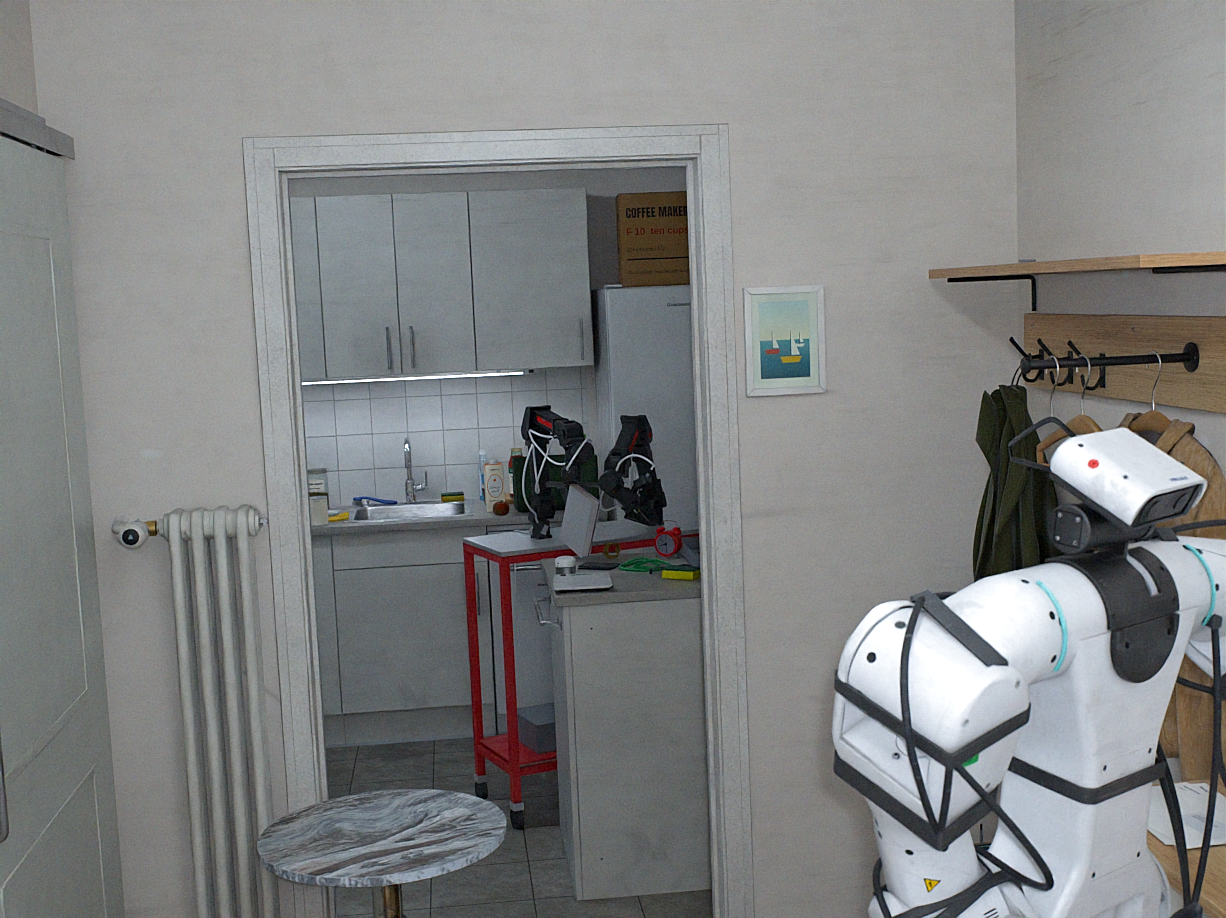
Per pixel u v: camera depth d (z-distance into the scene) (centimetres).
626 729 427.6
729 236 326.2
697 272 332.9
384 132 316.8
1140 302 277.7
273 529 321.3
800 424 333.9
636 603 424.1
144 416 317.1
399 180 622.7
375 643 583.3
